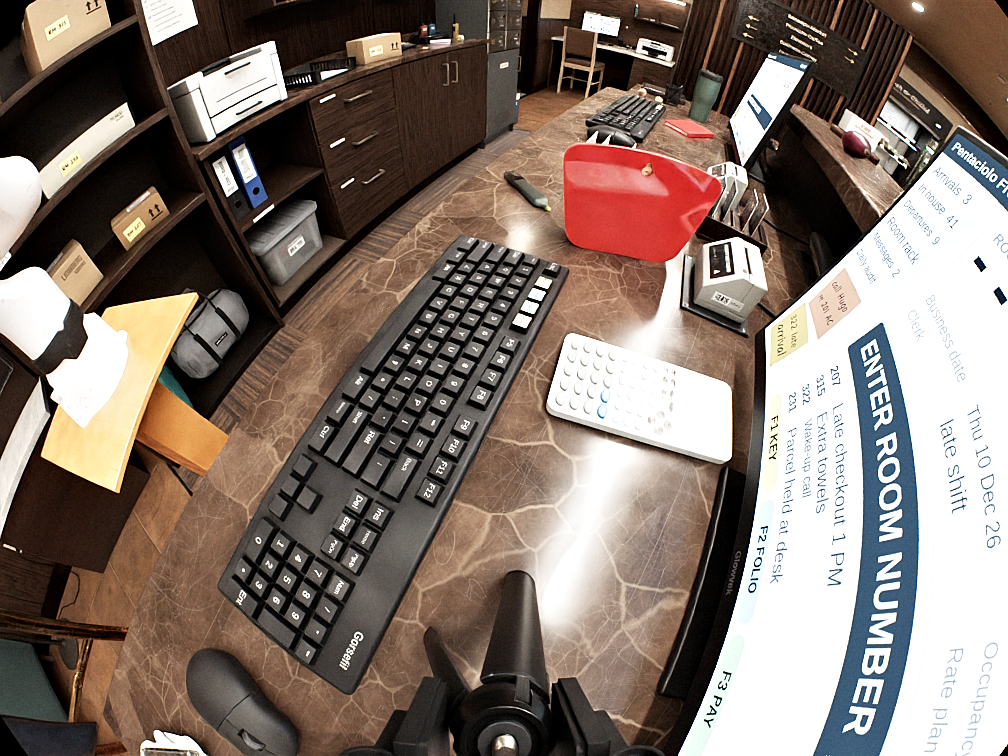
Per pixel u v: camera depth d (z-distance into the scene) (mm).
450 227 430
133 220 621
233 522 228
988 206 56
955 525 60
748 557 190
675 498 267
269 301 1303
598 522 256
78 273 491
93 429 284
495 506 259
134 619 156
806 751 63
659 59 2952
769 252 474
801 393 213
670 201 342
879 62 888
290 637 174
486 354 310
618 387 301
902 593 73
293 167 1265
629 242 401
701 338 359
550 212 460
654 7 2635
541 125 2830
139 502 933
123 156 603
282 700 160
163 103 487
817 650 99
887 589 82
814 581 128
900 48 676
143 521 897
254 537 206
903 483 99
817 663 94
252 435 271
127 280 852
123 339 361
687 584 230
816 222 539
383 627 194
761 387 272
